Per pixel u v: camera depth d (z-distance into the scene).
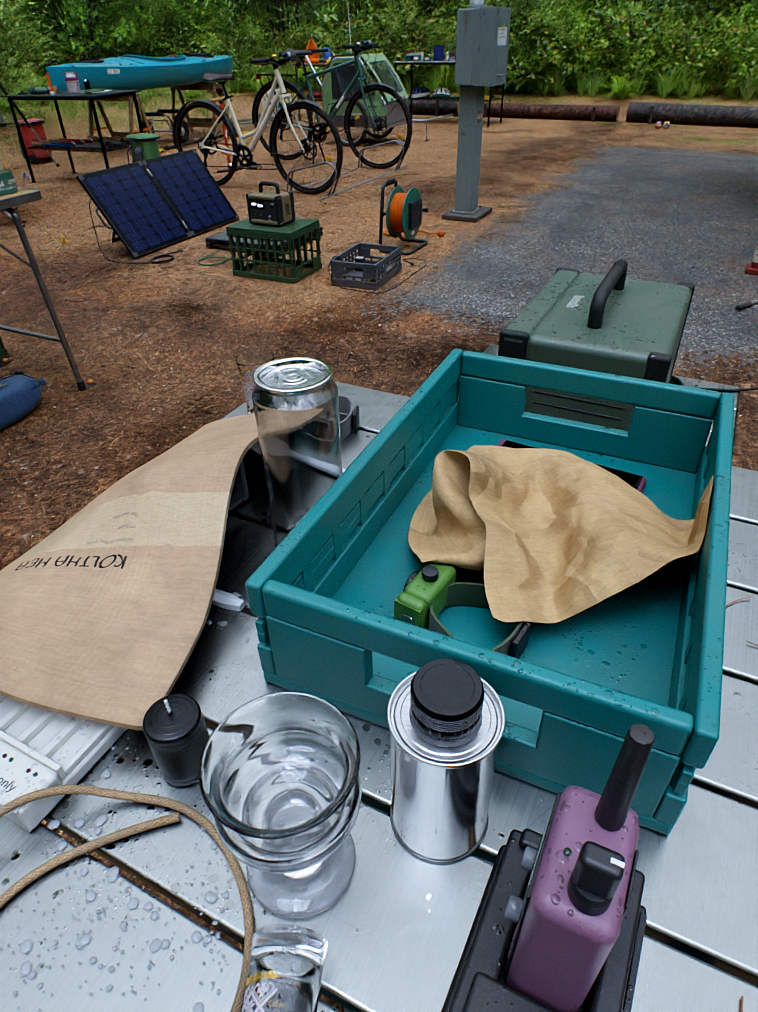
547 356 0.976
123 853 0.372
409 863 0.365
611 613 0.499
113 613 0.487
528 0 9.119
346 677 0.420
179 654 0.456
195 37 12.933
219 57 8.221
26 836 0.380
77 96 5.267
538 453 0.582
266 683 0.468
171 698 0.398
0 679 0.419
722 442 0.531
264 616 0.423
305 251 3.437
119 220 3.837
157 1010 0.310
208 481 0.539
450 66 10.111
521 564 0.488
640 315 1.033
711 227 4.197
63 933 0.338
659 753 0.336
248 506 0.642
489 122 8.576
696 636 0.387
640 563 0.464
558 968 0.258
